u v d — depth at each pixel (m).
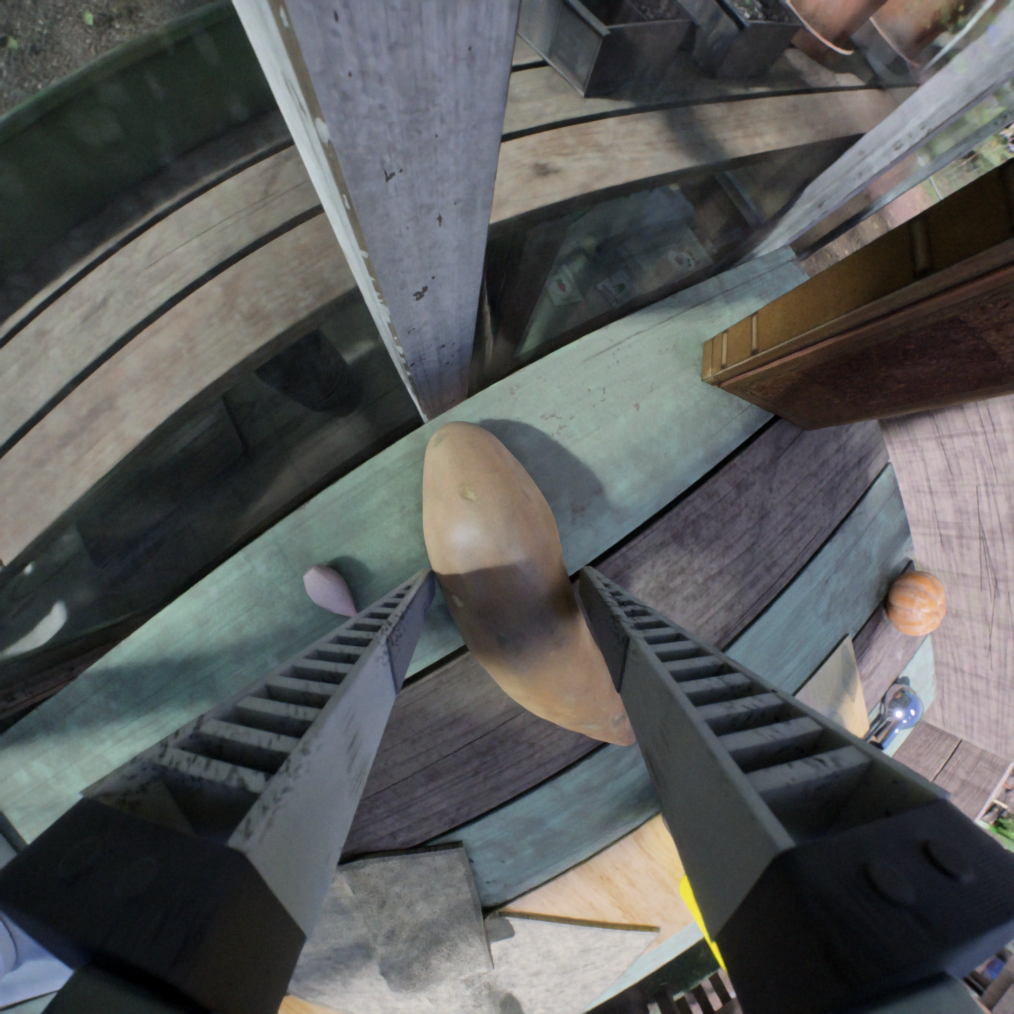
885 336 0.094
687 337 0.189
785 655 0.204
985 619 0.379
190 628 0.151
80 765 0.136
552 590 0.125
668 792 0.053
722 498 0.192
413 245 0.086
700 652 0.074
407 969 0.142
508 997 0.167
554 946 0.175
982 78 0.125
